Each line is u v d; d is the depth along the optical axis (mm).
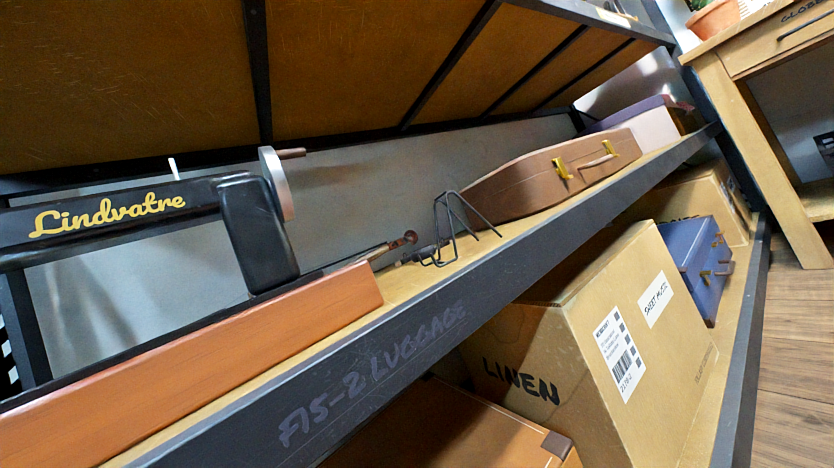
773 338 690
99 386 164
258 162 768
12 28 303
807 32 757
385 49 575
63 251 236
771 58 820
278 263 300
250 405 156
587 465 468
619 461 407
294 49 482
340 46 517
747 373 545
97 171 550
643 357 471
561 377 455
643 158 798
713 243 876
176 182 278
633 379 442
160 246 612
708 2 908
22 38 315
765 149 876
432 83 763
